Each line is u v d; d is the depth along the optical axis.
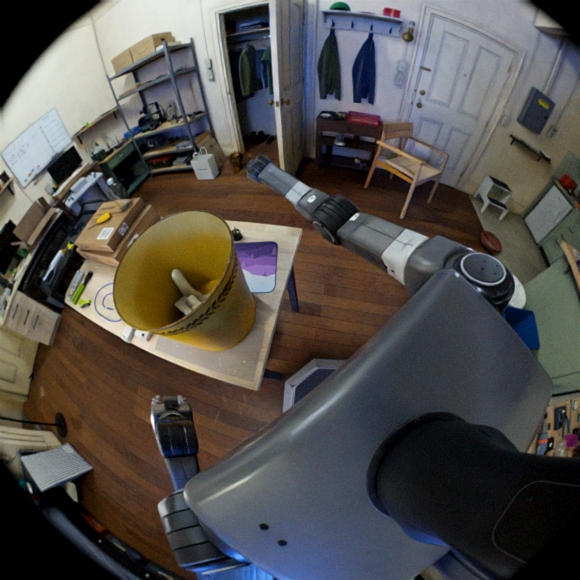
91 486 0.486
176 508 0.091
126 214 0.658
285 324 1.374
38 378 0.820
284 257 0.736
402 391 0.109
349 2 0.624
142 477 0.723
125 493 0.591
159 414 0.304
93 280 0.666
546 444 0.288
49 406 0.729
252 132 2.508
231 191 2.050
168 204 1.986
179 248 0.507
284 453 0.091
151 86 1.344
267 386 1.175
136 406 1.000
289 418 0.110
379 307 1.449
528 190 1.798
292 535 0.061
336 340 1.331
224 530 0.058
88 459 0.635
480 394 0.104
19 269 0.676
